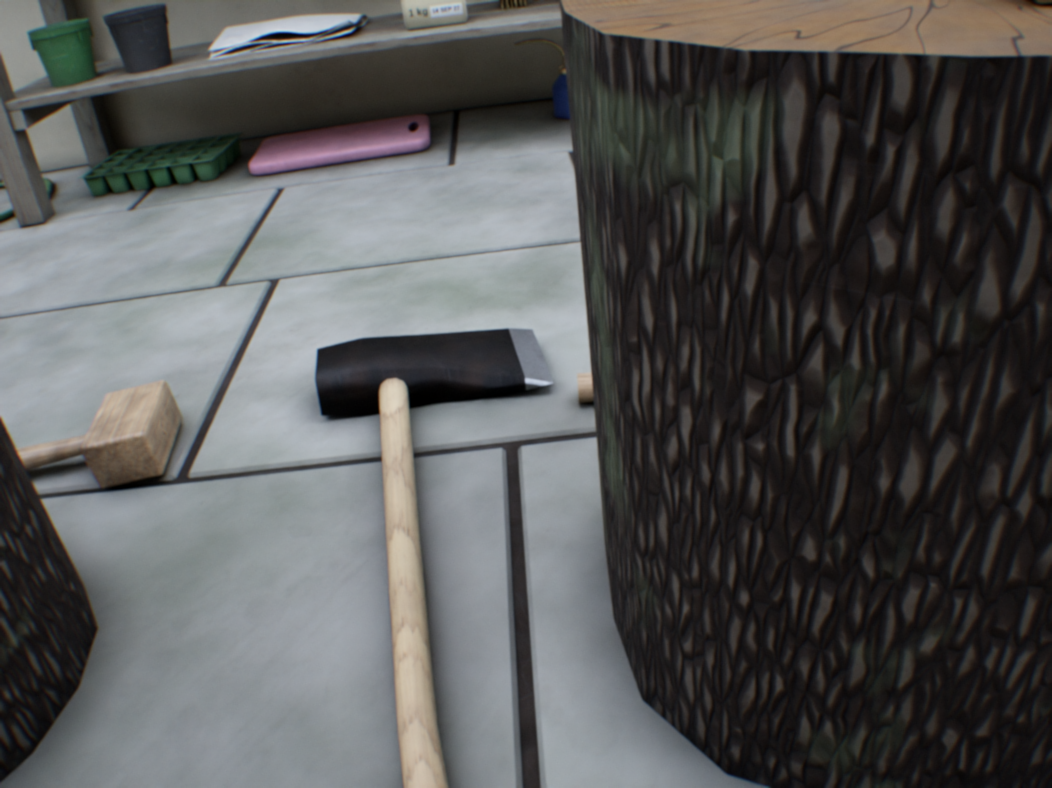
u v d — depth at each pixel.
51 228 1.723
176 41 2.033
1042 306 0.324
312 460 0.902
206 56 1.754
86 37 1.676
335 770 0.575
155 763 0.589
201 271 1.399
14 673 0.589
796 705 0.481
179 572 0.766
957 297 0.327
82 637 0.680
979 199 0.306
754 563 0.441
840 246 0.337
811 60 0.306
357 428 0.943
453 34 1.634
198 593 0.740
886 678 0.442
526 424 0.916
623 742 0.574
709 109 0.341
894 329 0.344
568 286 1.196
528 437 0.900
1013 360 0.337
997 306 0.326
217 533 0.809
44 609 0.627
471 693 0.622
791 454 0.397
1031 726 0.454
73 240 1.632
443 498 0.822
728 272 0.369
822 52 0.302
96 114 2.040
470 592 0.711
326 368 0.948
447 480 0.845
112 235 1.625
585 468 0.840
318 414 0.977
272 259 1.409
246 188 1.783
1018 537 0.383
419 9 1.663
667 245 0.395
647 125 0.374
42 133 2.122
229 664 0.666
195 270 1.407
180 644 0.689
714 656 0.500
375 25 1.824
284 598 0.725
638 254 0.415
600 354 0.524
